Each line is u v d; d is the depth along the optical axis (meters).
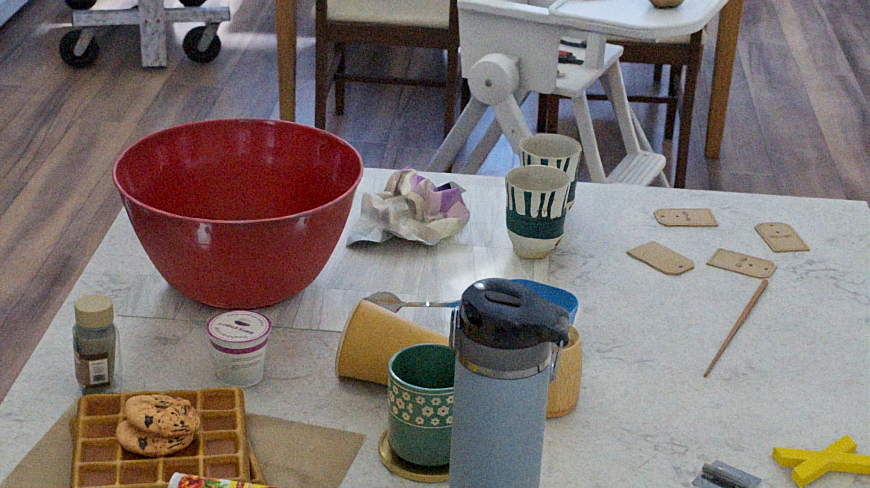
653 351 1.646
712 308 1.737
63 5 5.442
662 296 1.758
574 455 1.465
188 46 4.918
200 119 4.538
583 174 4.277
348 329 1.524
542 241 1.803
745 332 1.690
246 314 1.562
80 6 5.373
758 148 4.491
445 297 1.734
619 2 3.247
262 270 1.611
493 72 3.225
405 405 1.394
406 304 1.690
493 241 1.866
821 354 1.653
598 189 2.018
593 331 1.680
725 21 4.210
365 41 4.075
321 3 4.024
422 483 1.415
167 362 1.590
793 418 1.537
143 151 1.739
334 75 4.341
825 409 1.554
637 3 3.245
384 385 1.565
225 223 1.554
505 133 3.277
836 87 4.974
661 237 1.896
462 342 1.224
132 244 1.828
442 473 1.416
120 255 1.801
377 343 1.521
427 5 4.093
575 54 3.496
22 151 4.281
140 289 1.726
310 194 1.797
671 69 4.427
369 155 4.343
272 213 1.818
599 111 4.710
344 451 1.456
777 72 5.082
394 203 1.899
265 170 1.816
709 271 1.818
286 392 1.547
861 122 4.706
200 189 1.803
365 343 1.522
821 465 1.444
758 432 1.512
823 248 1.885
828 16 5.644
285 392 1.547
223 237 1.570
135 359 1.593
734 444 1.491
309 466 1.432
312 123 4.541
